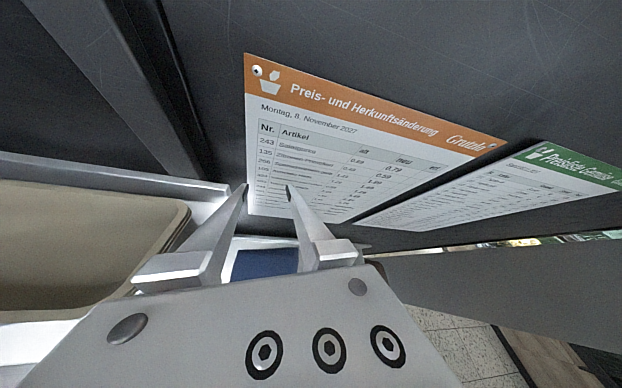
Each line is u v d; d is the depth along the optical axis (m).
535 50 0.077
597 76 0.086
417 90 0.095
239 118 0.117
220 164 0.171
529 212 0.272
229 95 0.102
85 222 0.133
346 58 0.082
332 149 0.134
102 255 0.121
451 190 0.193
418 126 0.110
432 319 1.200
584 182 0.168
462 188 0.188
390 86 0.094
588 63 0.081
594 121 0.111
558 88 0.092
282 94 0.093
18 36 0.078
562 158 0.135
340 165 0.154
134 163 0.174
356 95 0.092
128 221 0.142
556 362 0.972
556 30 0.070
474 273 0.536
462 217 0.284
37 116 0.121
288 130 0.117
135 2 0.067
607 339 0.321
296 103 0.097
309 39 0.076
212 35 0.075
